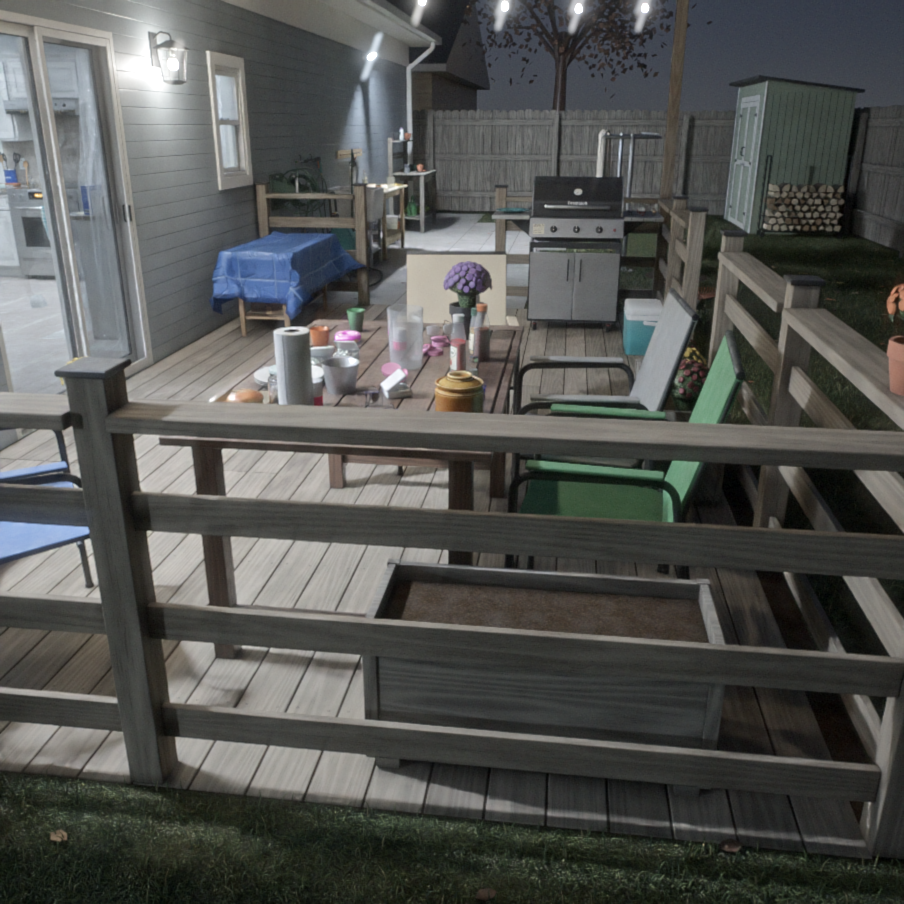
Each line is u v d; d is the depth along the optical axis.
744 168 13.706
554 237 6.537
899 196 11.102
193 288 6.394
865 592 2.110
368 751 2.030
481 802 2.058
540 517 1.764
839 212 12.623
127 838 1.935
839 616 2.854
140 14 5.424
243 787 2.102
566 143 15.422
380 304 7.800
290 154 8.436
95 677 2.518
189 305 6.340
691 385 3.536
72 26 4.703
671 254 6.263
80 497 1.885
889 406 1.866
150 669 2.008
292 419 1.731
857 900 1.805
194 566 3.154
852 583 2.204
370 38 11.356
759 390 5.303
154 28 5.612
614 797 2.075
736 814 2.025
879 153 11.900
